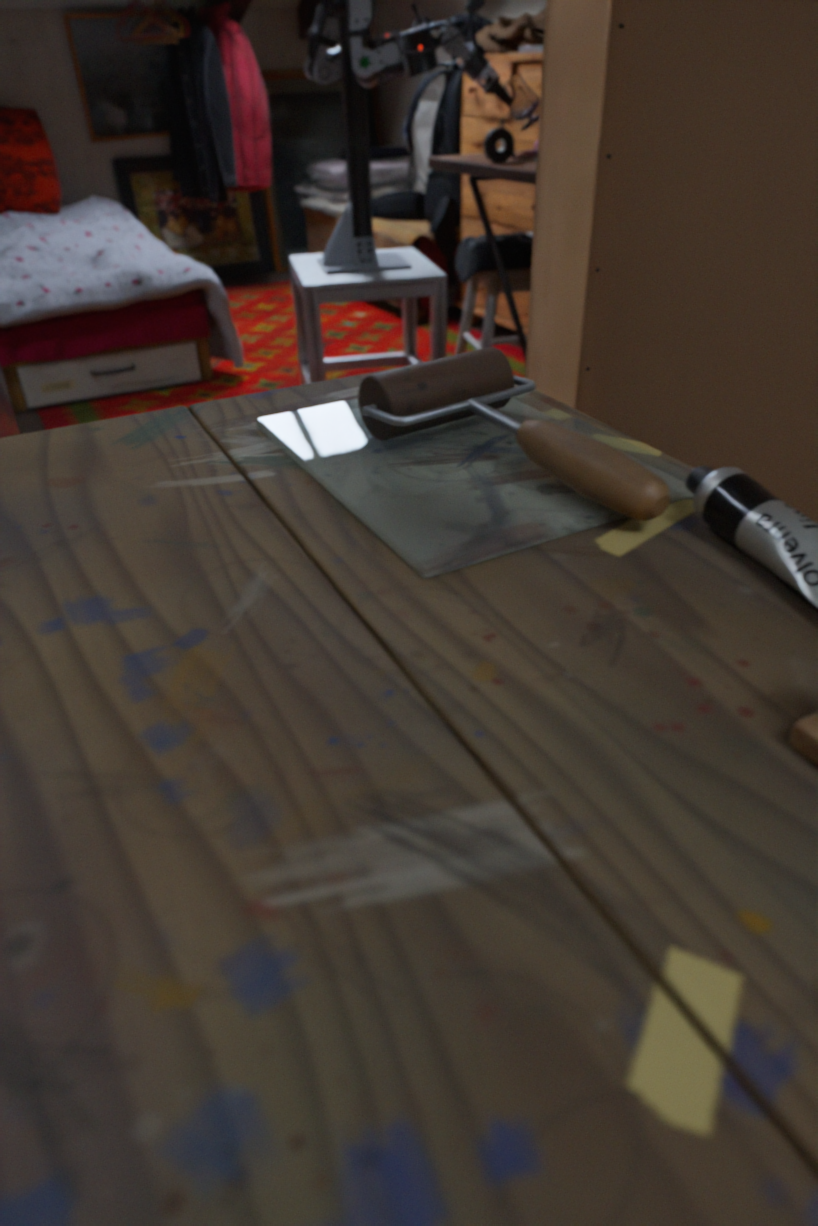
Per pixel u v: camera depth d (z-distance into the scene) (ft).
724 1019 0.700
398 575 1.329
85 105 13.251
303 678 1.109
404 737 1.005
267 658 1.149
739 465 2.850
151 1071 0.675
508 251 7.975
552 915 0.789
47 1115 0.648
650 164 2.455
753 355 2.649
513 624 1.204
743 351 2.652
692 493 1.455
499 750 0.982
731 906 0.793
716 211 2.468
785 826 0.874
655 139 2.417
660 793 0.918
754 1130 0.626
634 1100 0.647
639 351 2.749
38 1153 0.625
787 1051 0.676
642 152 2.444
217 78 12.126
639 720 1.021
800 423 2.717
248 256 15.278
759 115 2.313
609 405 2.875
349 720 1.034
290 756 0.983
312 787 0.939
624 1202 0.589
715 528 1.380
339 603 1.263
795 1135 0.626
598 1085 0.657
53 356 9.057
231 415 1.974
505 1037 0.691
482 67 6.474
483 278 8.180
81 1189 0.604
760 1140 0.621
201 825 0.895
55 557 1.407
